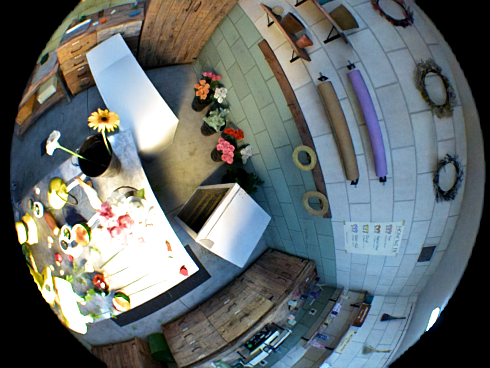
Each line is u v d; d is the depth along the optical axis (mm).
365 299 908
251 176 1615
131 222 315
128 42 717
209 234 881
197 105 1627
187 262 723
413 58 254
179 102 1651
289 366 534
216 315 1188
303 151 1194
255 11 807
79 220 375
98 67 491
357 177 822
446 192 295
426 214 480
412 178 564
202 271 1583
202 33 1168
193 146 1736
